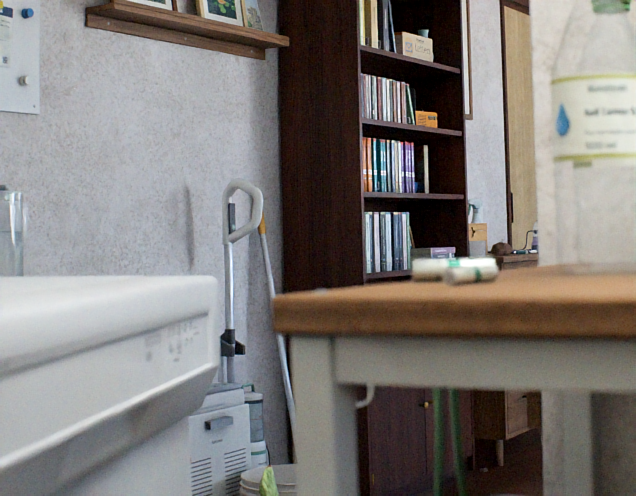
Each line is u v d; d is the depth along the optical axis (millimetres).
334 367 602
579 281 668
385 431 3809
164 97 3387
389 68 4276
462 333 556
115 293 805
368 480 3700
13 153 2845
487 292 587
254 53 3784
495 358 561
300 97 3867
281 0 3917
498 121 5546
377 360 590
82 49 3086
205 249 3524
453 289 626
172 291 937
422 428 4040
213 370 1067
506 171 5587
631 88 756
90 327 739
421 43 4315
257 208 3407
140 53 3299
